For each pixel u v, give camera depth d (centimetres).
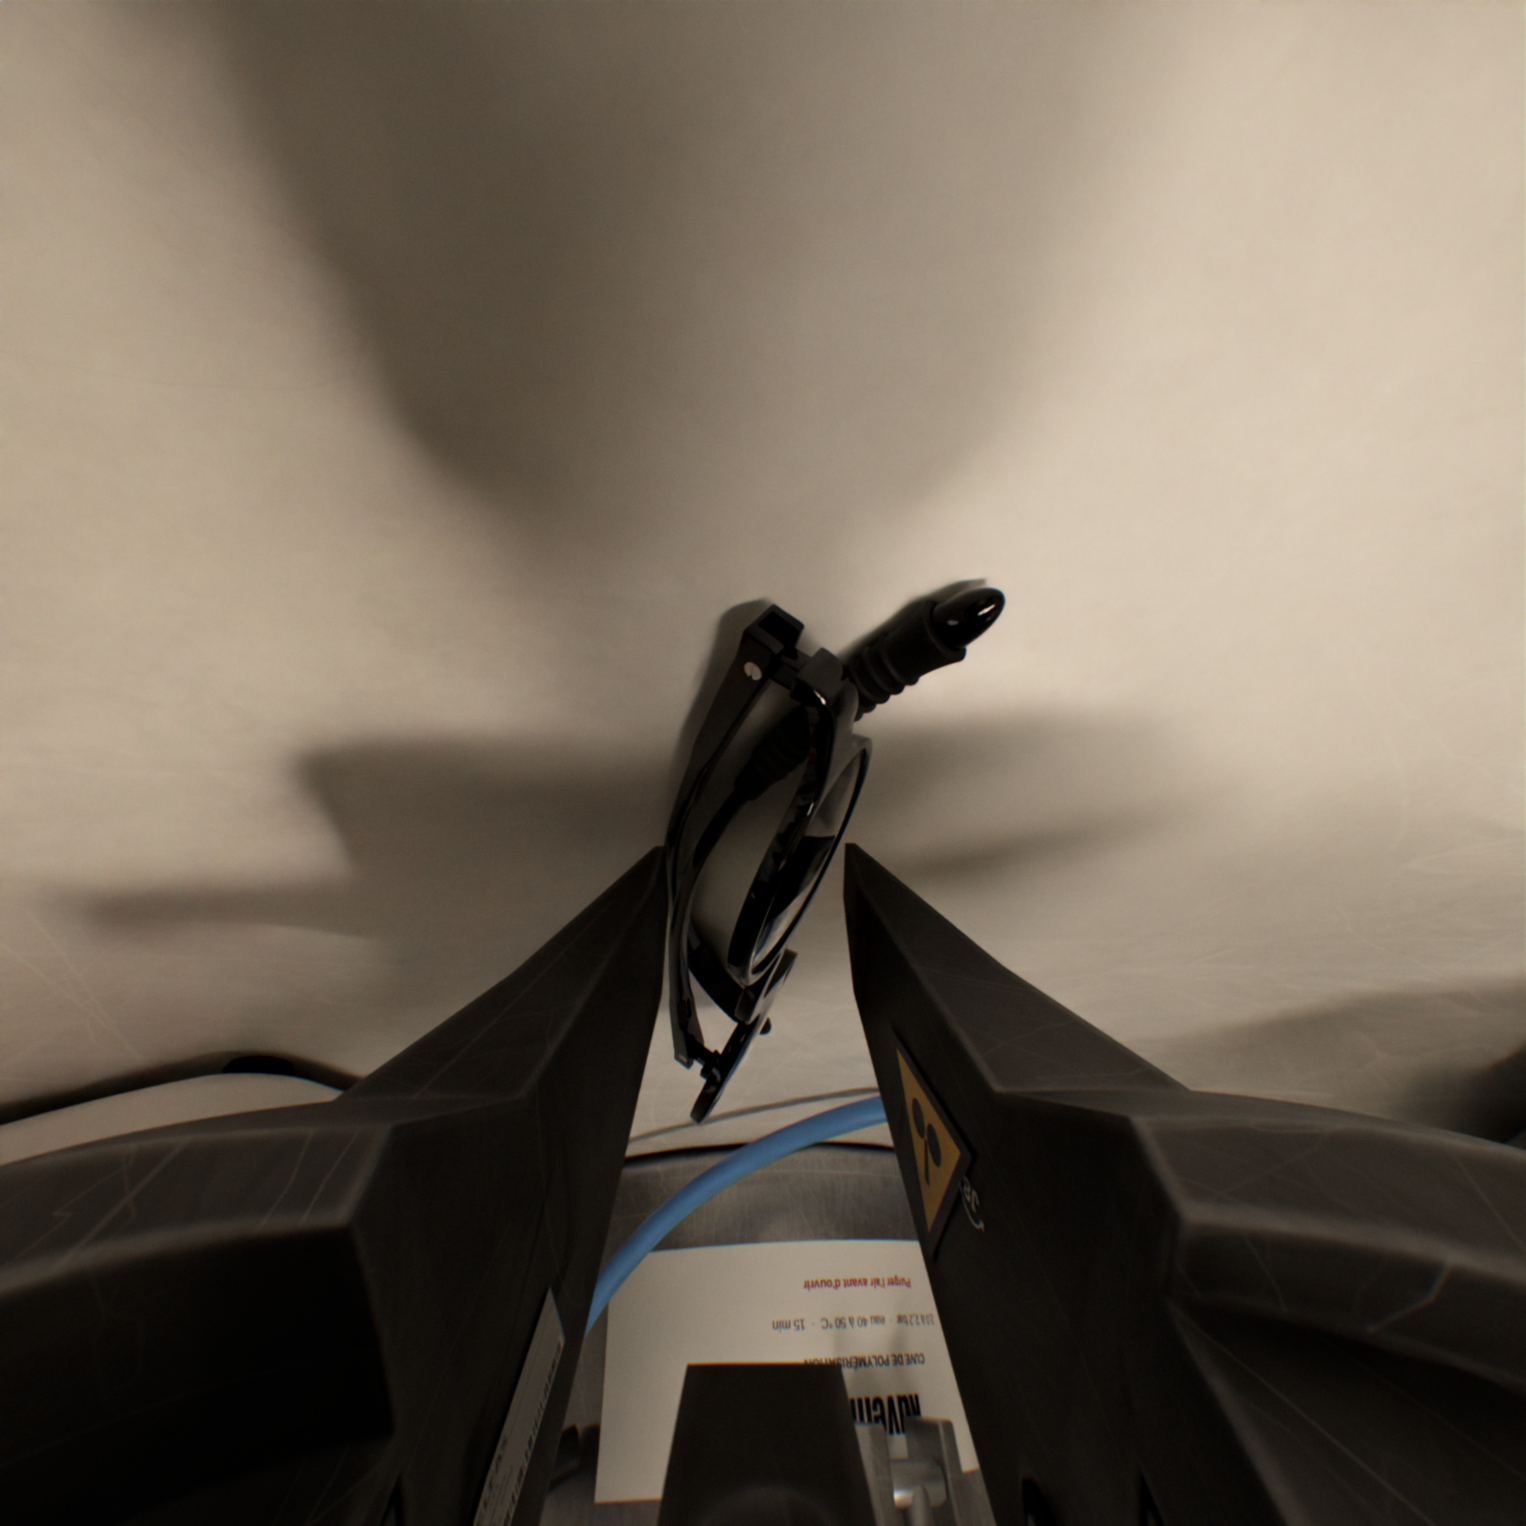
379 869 13.1
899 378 6.8
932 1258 9.0
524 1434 7.4
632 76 5.2
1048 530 8.2
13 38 5.3
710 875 13.9
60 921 14.0
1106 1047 7.5
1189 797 12.5
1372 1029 23.0
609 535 8.0
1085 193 5.8
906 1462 26.5
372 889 13.7
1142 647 9.7
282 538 7.8
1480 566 8.9
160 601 8.4
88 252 6.0
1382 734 11.4
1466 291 6.7
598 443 7.1
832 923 15.8
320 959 15.9
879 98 5.3
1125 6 5.2
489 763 10.9
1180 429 7.3
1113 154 5.6
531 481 7.4
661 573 8.4
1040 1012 8.0
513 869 13.4
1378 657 10.0
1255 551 8.5
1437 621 9.6
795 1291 29.4
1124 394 7.0
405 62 5.1
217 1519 5.1
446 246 5.8
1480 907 16.2
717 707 9.3
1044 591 8.9
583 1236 8.7
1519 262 6.6
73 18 5.2
